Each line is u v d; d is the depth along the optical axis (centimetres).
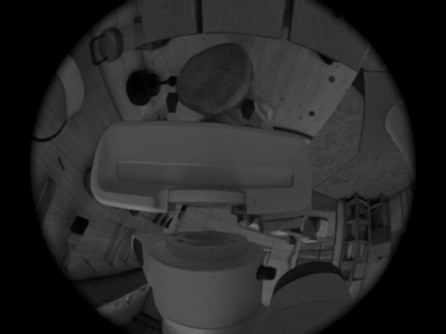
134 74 29.9
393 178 96.6
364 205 159.5
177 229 149.1
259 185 10.2
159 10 6.6
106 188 7.3
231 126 11.2
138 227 64.3
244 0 5.3
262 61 25.7
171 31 9.1
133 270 64.8
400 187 93.9
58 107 12.5
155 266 5.9
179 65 32.6
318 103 28.2
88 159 26.8
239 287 5.4
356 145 106.8
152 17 7.4
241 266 5.9
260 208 9.4
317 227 273.3
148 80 31.6
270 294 112.6
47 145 12.3
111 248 42.1
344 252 133.4
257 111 13.4
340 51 5.8
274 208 9.6
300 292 7.2
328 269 9.3
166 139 9.8
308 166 11.3
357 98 71.5
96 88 21.1
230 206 124.7
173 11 6.9
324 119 30.9
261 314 5.7
